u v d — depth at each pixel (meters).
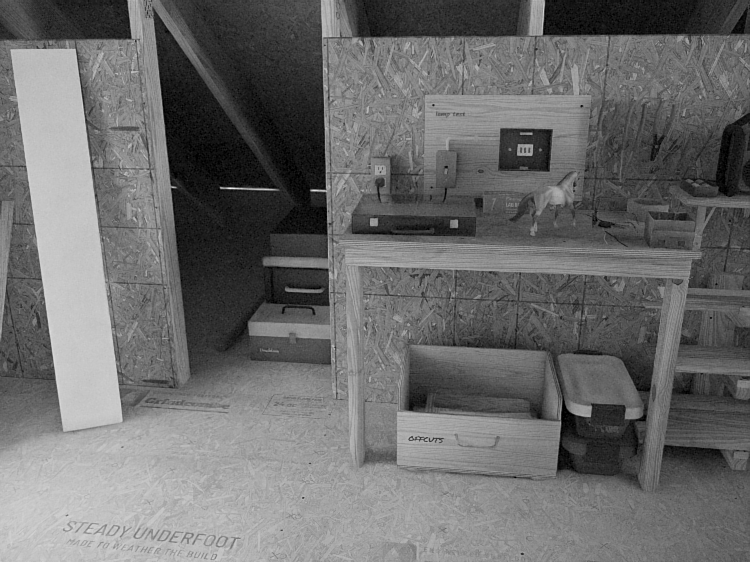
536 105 1.970
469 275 2.177
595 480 1.950
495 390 2.211
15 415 2.313
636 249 1.659
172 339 2.415
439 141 2.044
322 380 2.542
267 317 2.691
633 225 1.792
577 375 2.051
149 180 2.235
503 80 1.973
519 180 2.046
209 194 4.256
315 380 2.542
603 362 2.134
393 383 2.341
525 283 2.158
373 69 2.017
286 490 1.914
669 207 2.018
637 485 1.927
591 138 1.988
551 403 1.992
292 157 3.886
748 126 1.858
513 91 1.979
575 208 2.060
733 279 2.020
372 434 2.187
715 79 1.890
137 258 2.333
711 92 1.902
